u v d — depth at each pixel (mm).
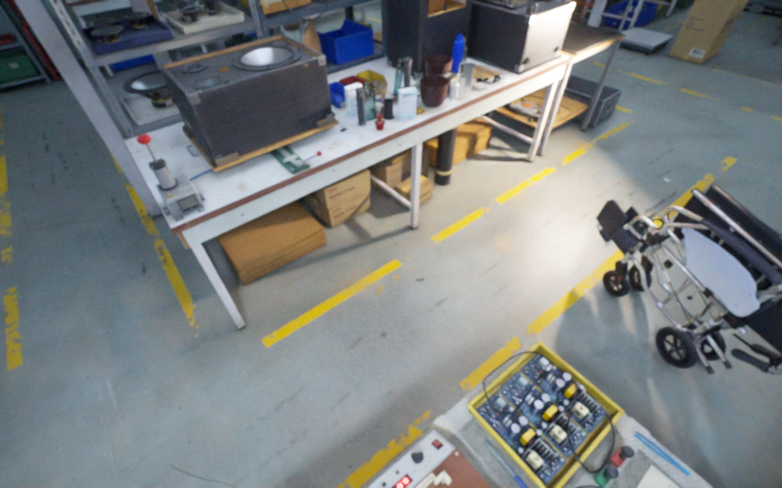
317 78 1664
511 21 2178
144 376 1869
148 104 2134
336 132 1888
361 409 1719
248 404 1753
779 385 1728
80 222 2709
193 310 2136
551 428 899
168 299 2197
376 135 1854
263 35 2057
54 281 2325
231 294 2206
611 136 3258
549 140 3248
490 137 3148
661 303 1824
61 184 3048
